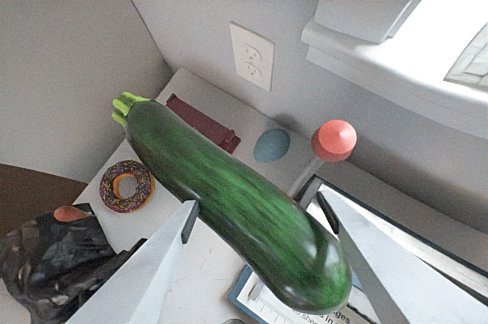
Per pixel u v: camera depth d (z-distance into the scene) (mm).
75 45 421
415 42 237
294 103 438
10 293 451
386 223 382
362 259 87
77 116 491
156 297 88
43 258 446
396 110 314
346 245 103
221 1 328
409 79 232
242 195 134
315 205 395
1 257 464
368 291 85
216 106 558
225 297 465
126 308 76
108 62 485
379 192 492
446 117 260
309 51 285
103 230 509
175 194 159
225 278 473
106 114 548
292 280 114
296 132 535
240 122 545
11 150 432
